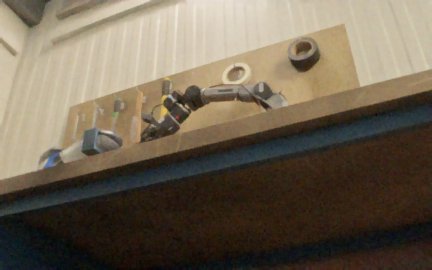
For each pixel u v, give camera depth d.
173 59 2.137
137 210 1.183
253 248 1.430
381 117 0.834
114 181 1.021
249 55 1.907
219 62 1.957
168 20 2.301
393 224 1.293
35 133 2.292
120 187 1.005
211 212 1.196
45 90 2.443
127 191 1.002
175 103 1.695
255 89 1.528
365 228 1.311
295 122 0.865
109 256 1.487
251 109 1.761
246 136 0.899
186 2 2.317
